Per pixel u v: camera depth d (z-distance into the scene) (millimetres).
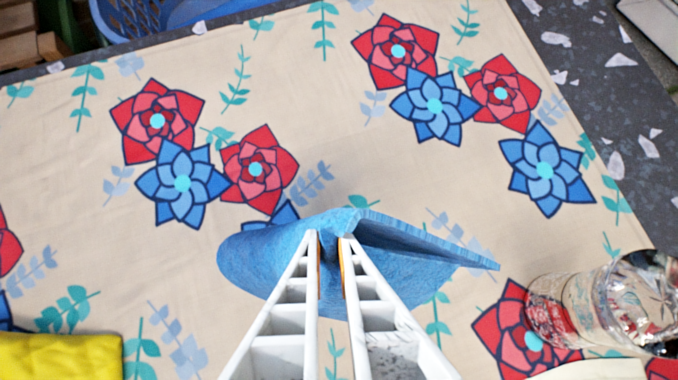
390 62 504
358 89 491
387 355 114
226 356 394
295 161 461
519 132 470
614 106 481
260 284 252
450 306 407
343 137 470
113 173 458
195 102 487
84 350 376
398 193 447
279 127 475
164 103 487
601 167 455
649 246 425
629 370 384
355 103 485
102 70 503
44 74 503
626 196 445
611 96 486
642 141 466
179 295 413
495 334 398
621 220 435
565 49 509
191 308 409
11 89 495
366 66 502
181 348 396
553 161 458
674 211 439
